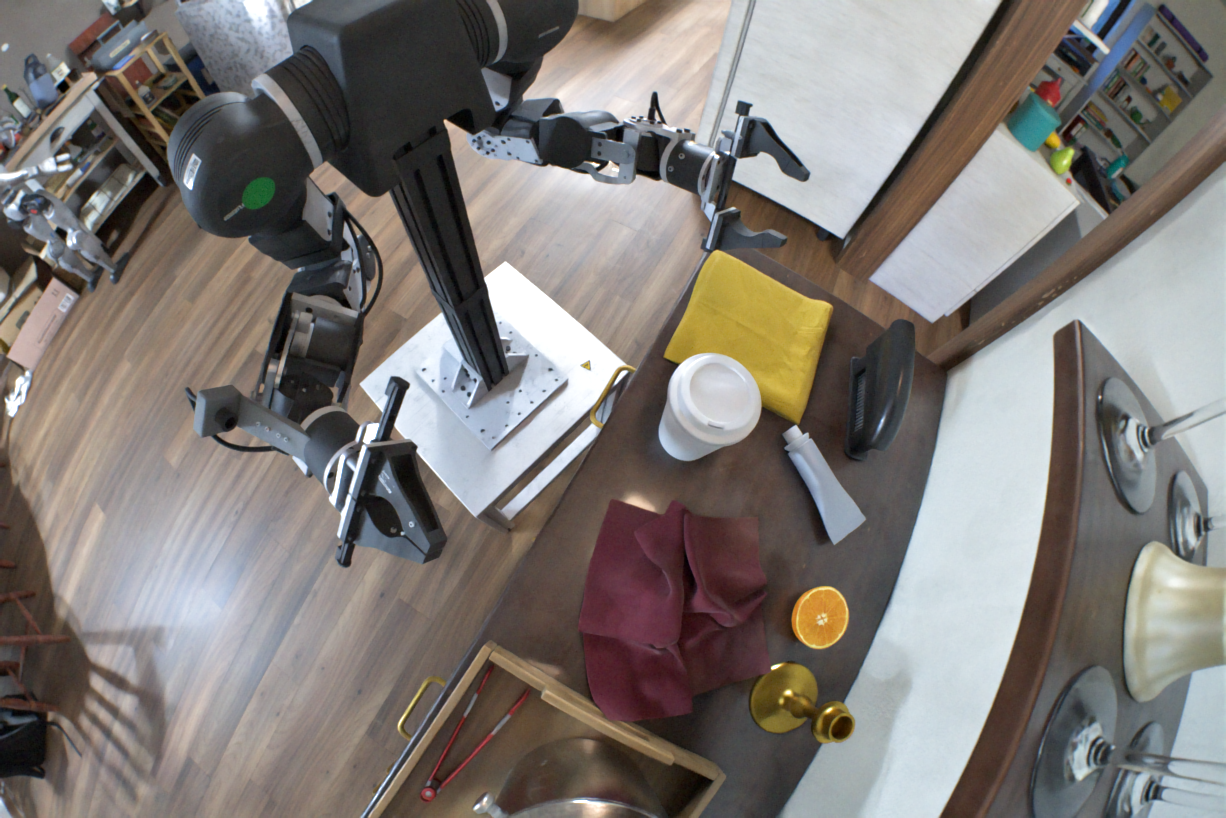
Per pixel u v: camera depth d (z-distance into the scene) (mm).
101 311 1654
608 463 534
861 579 486
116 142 1459
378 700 1197
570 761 362
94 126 1387
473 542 1338
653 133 440
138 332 1598
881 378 475
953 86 855
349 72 251
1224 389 106
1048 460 307
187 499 1374
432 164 414
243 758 1111
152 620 1238
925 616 398
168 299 1641
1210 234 112
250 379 1506
